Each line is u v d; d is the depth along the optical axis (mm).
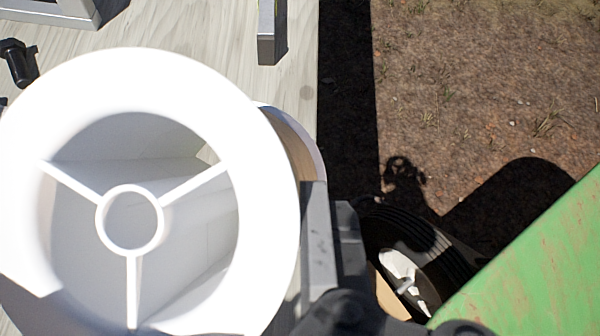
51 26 634
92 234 120
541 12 1802
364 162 1429
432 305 1061
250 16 663
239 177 91
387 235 978
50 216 105
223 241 161
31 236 100
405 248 937
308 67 621
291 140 141
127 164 128
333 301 73
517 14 1789
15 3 622
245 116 90
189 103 92
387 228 969
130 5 662
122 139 121
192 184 93
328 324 69
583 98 1598
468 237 1324
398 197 1376
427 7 1786
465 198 1385
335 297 74
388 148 1460
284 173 90
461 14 1775
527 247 637
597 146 1502
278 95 595
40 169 99
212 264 149
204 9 665
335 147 1452
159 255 108
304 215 95
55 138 97
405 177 1411
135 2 665
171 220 98
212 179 96
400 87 1585
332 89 1566
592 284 716
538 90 1608
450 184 1406
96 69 94
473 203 1378
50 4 625
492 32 1736
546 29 1756
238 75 608
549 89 1612
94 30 631
